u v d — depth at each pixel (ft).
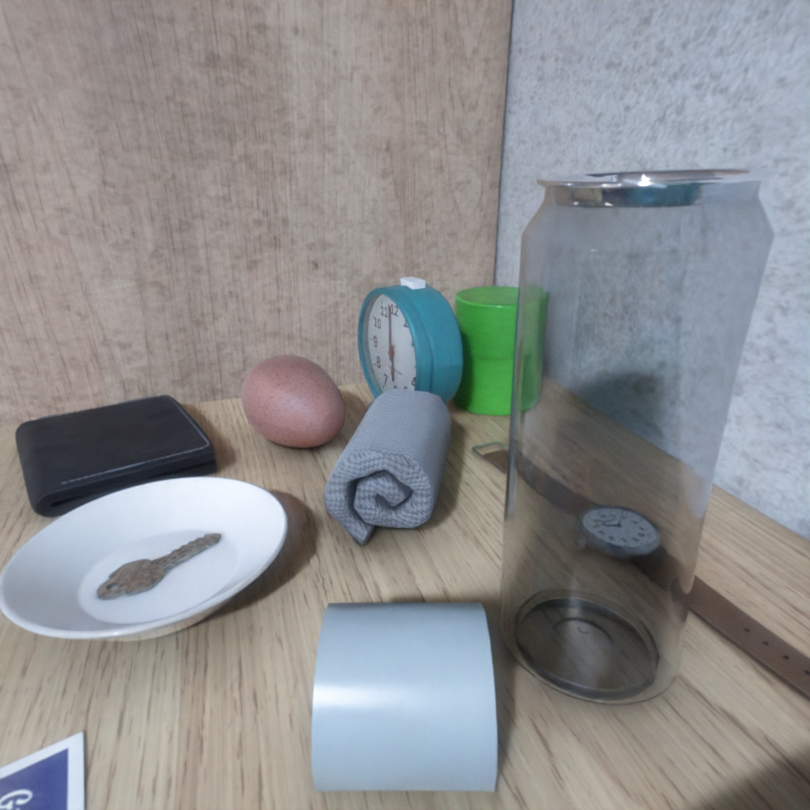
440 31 1.628
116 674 0.771
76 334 1.616
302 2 1.512
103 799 0.636
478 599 0.875
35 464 1.152
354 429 1.409
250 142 1.577
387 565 0.946
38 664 0.793
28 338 1.588
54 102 1.438
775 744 0.687
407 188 1.741
